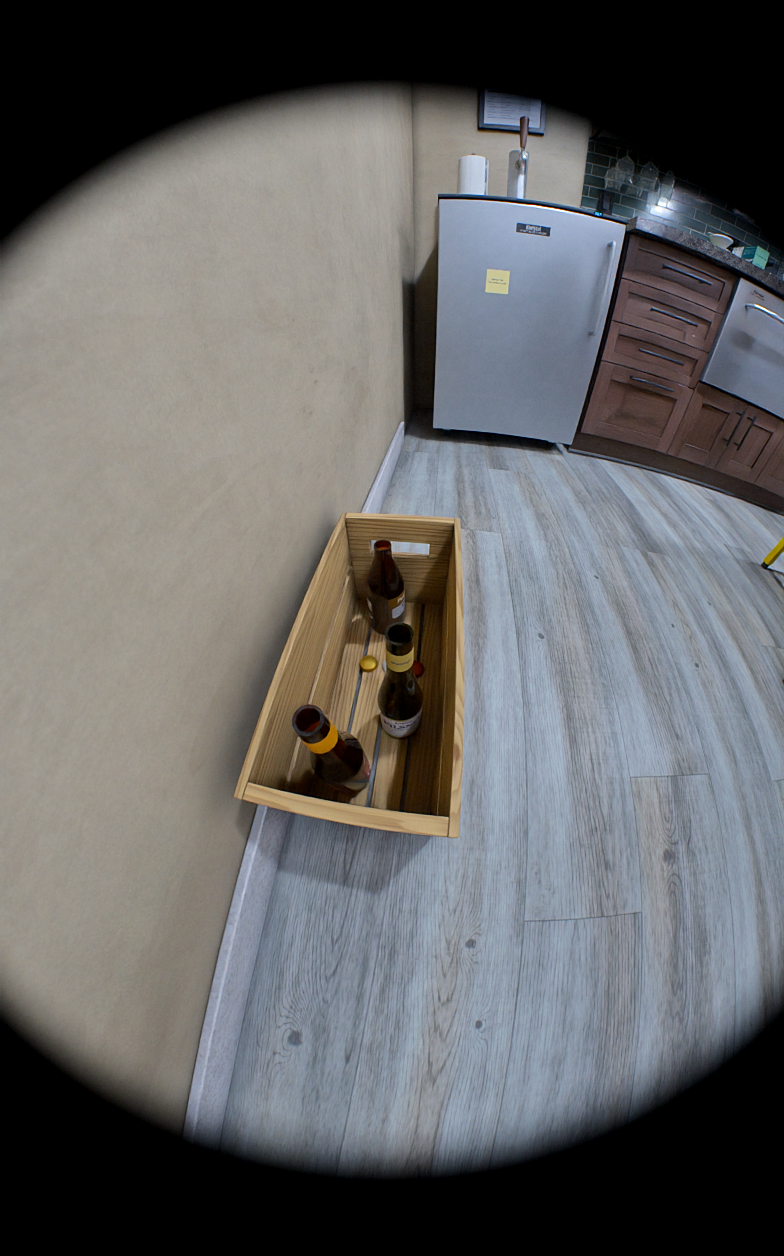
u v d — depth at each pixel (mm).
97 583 124
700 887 259
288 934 284
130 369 109
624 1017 179
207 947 196
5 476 68
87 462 104
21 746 84
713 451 882
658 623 556
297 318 251
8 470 69
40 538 89
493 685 494
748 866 253
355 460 569
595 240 462
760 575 657
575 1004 205
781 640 500
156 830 164
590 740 423
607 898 282
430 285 1016
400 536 475
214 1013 168
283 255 188
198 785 214
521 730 444
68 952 78
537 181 543
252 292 174
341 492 513
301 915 300
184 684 199
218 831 237
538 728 443
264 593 306
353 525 469
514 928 279
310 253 228
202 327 143
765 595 601
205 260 119
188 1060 124
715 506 927
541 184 549
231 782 262
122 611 142
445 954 267
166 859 169
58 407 81
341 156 190
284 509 323
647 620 562
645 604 590
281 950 270
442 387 977
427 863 339
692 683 462
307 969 257
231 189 101
